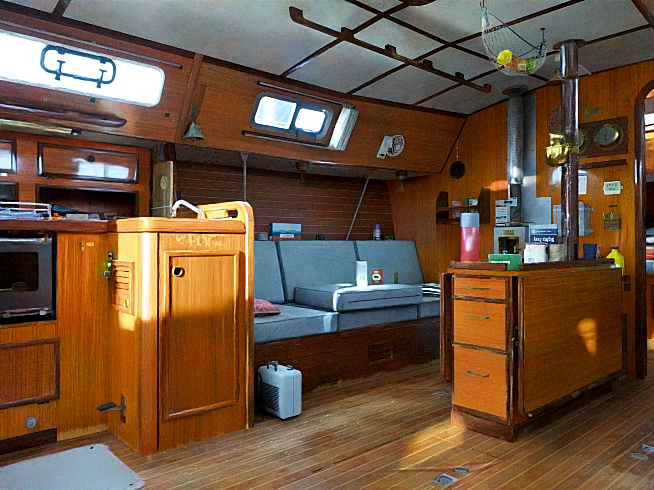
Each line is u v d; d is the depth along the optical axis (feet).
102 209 10.370
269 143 10.889
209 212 8.444
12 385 6.653
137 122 8.989
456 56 9.932
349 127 11.533
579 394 8.452
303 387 9.206
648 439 7.105
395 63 10.077
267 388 8.073
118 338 7.180
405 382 10.025
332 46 9.128
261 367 8.274
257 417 8.012
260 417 8.012
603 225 10.783
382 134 12.385
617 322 9.145
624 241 10.481
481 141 12.952
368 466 6.251
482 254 12.917
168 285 6.685
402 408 8.443
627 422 7.774
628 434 7.286
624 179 10.486
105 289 7.487
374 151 12.541
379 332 10.574
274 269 11.271
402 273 13.711
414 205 14.543
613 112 10.647
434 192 14.028
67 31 7.650
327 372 9.598
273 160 11.690
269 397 8.031
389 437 7.182
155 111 9.075
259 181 12.861
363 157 12.487
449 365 7.841
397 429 7.490
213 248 7.204
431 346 11.758
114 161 9.649
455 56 9.930
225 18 7.964
